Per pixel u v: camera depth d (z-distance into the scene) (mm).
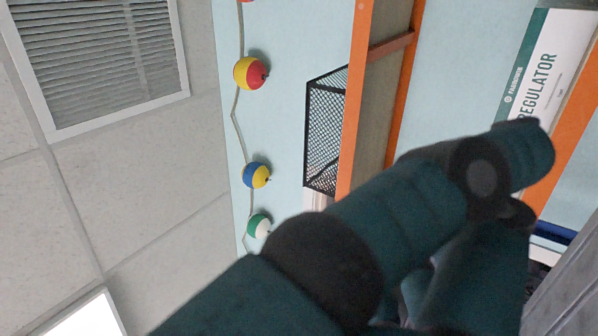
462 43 956
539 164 70
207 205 1804
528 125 72
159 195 1511
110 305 1432
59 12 985
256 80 1316
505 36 892
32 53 959
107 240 1360
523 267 67
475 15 910
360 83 762
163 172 1489
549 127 635
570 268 178
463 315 57
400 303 8618
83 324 1352
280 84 1394
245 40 1399
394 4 854
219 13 1415
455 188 59
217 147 1730
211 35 1473
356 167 1009
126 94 1232
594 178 916
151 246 1564
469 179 61
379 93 972
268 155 1624
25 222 1085
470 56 959
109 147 1243
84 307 1331
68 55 1033
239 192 1895
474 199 61
